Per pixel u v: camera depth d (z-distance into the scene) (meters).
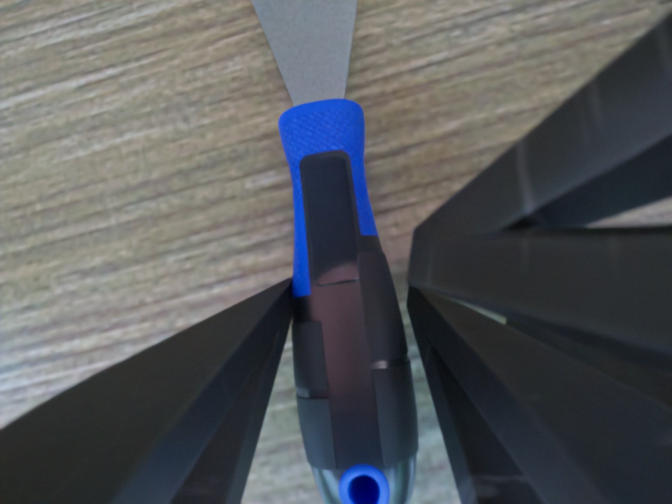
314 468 0.079
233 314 0.070
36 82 0.136
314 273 0.085
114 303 0.114
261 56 0.126
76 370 0.112
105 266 0.117
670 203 0.101
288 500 0.097
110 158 0.125
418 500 0.094
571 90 0.111
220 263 0.113
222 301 0.110
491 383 0.051
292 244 0.112
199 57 0.129
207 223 0.116
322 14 0.111
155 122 0.126
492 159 0.110
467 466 0.061
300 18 0.112
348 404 0.078
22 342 0.115
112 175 0.124
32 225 0.124
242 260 0.112
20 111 0.134
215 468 0.061
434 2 0.123
